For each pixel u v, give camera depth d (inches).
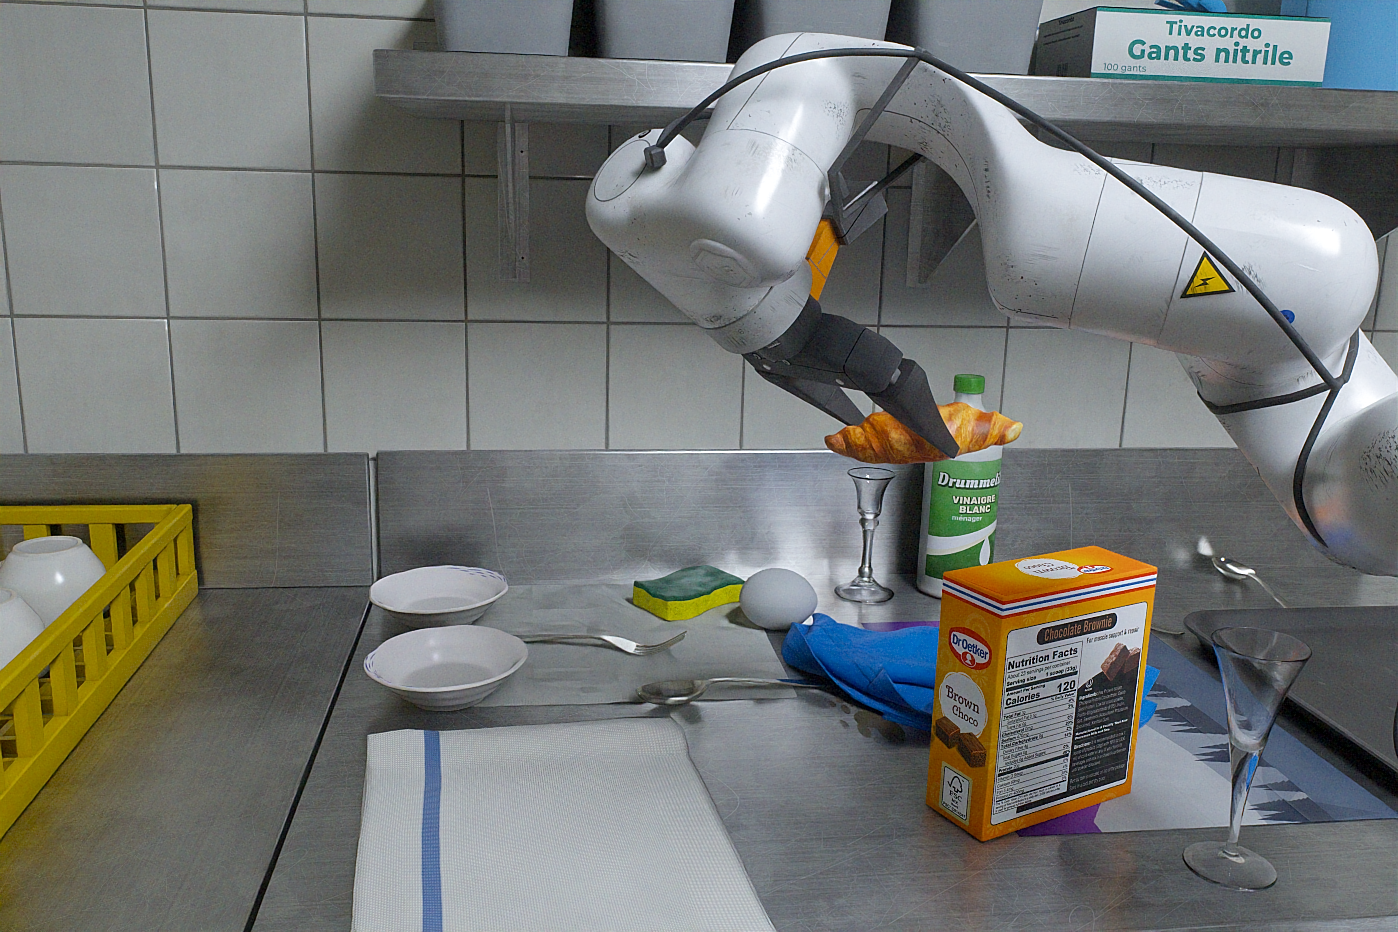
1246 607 52.29
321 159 48.53
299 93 47.85
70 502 49.46
